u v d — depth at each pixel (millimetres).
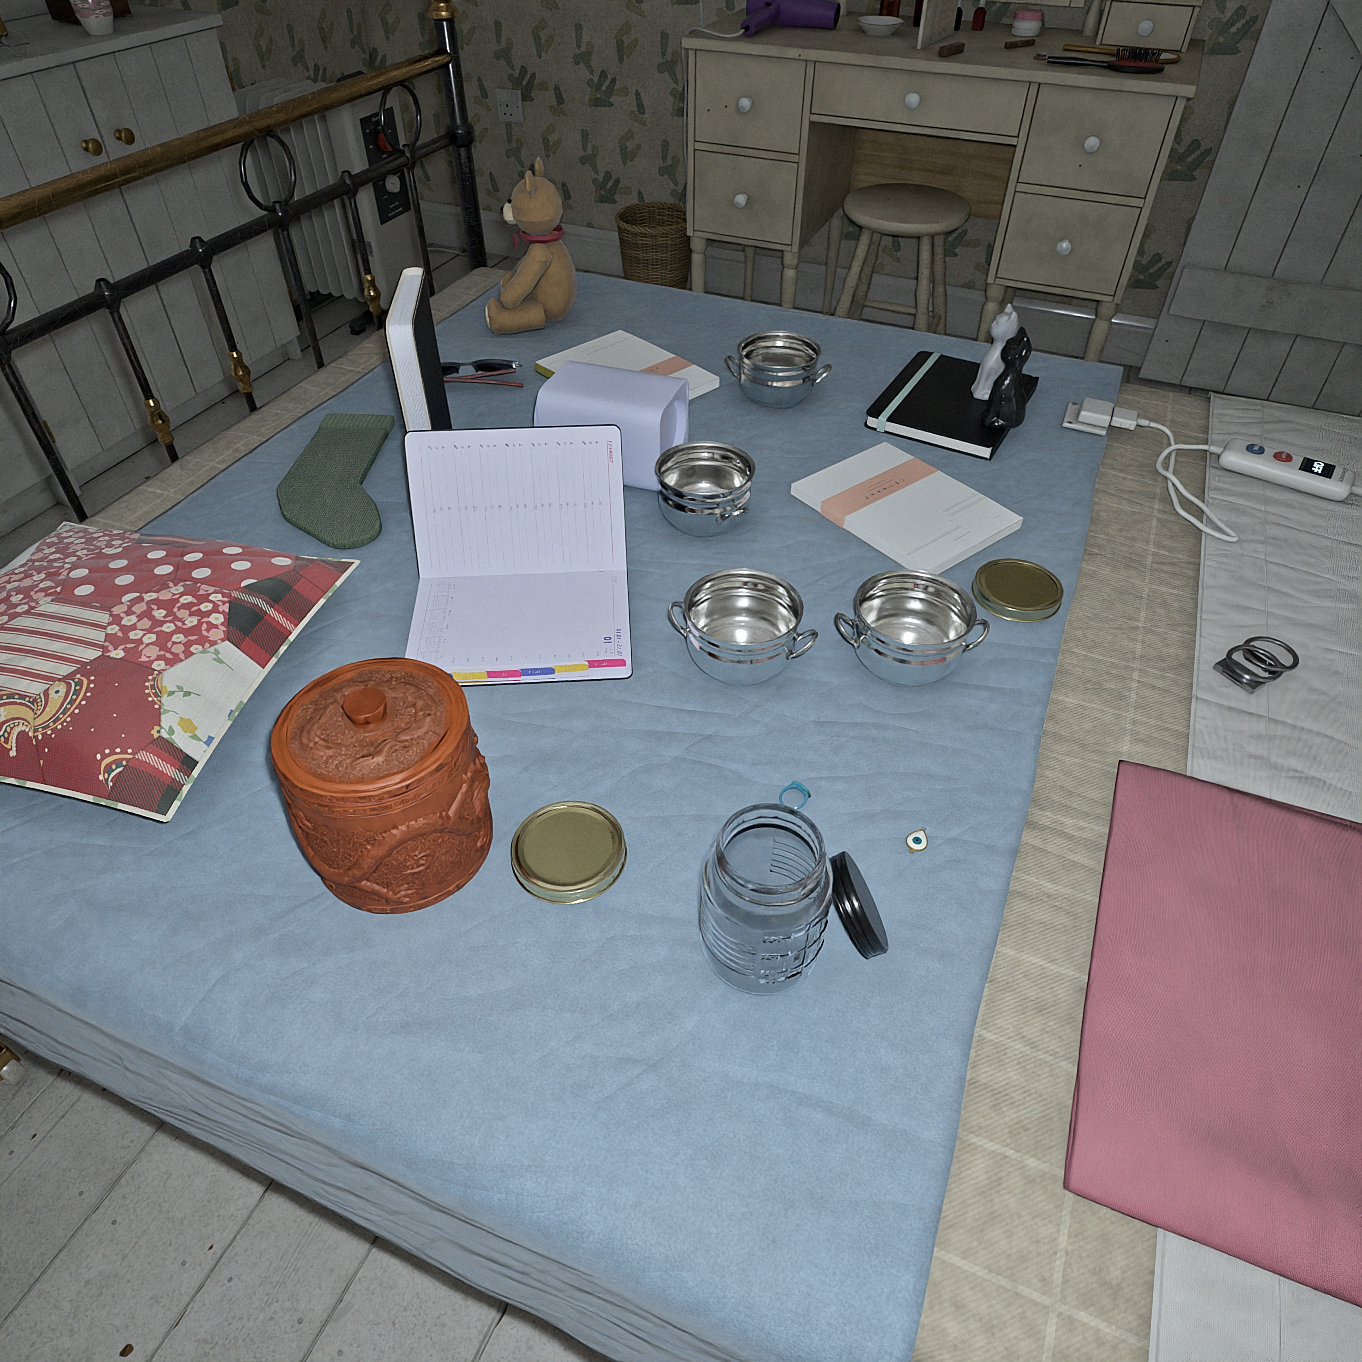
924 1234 537
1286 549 1021
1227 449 1126
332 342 2739
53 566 848
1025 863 739
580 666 866
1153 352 2531
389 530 1036
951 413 1192
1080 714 854
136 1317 1019
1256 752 810
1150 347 2526
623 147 2854
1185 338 2479
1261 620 934
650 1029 628
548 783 780
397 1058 605
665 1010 638
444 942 674
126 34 1940
